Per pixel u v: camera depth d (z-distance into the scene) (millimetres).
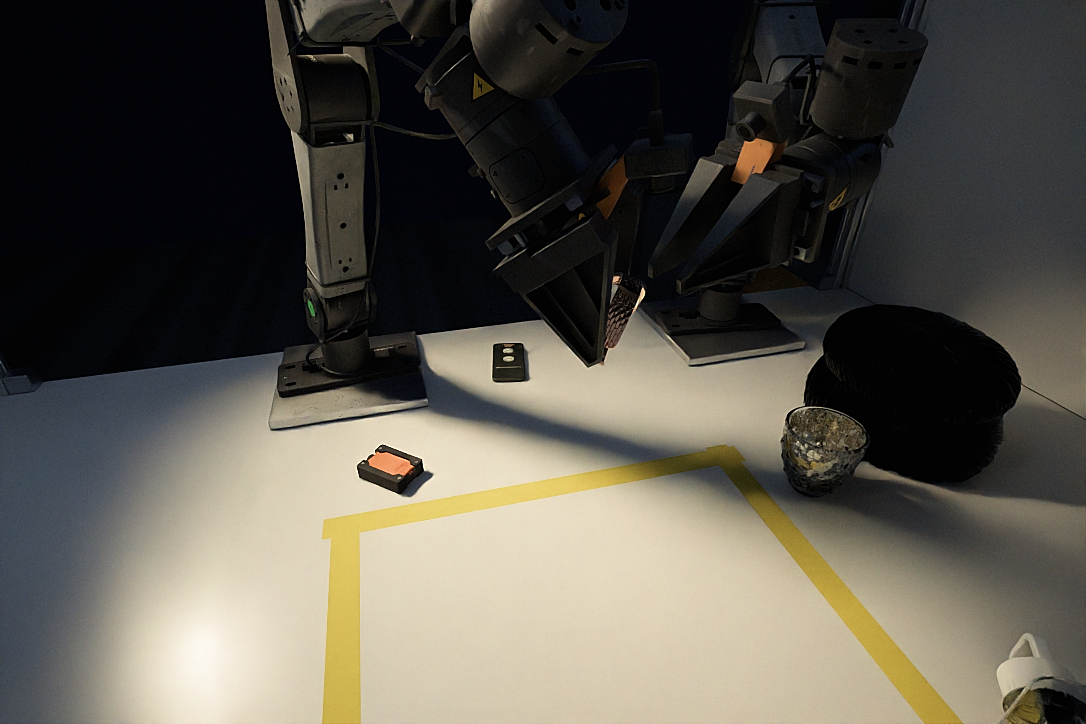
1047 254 739
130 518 588
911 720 415
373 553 548
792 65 552
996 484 624
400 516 588
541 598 504
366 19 413
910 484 625
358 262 676
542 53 276
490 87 323
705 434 702
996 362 583
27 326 2886
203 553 549
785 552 546
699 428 712
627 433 704
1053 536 561
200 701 430
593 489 621
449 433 706
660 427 714
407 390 764
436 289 3254
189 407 756
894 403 608
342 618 488
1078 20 673
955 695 430
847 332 658
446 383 803
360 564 537
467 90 325
